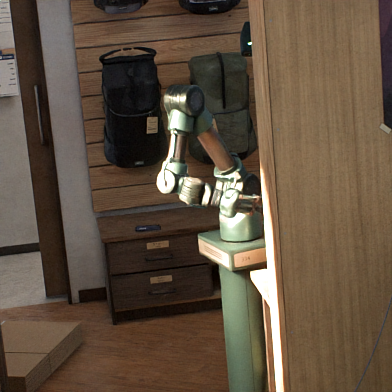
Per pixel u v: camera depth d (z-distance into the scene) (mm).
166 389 4712
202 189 3598
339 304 3164
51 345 5052
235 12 5685
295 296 3138
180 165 3628
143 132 5521
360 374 3225
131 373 4916
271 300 3214
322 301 3154
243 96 5534
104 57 5453
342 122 3041
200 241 4080
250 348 4044
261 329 4045
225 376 4794
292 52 2974
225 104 5506
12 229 6933
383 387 3246
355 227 3117
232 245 3913
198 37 5687
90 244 5875
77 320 5661
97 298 5941
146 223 5614
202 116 3682
